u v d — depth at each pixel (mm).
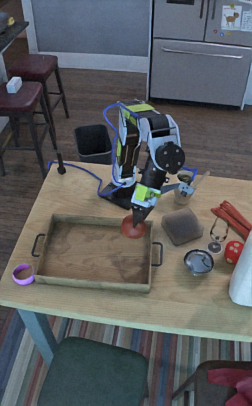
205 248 1240
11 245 2363
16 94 2463
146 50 3918
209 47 3046
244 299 1060
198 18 2876
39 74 2726
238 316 1059
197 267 1165
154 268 1184
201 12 2778
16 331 1935
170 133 843
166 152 781
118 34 3830
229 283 1141
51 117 3001
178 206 1379
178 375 1773
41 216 1342
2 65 3123
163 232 1290
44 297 1106
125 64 4064
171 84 3373
